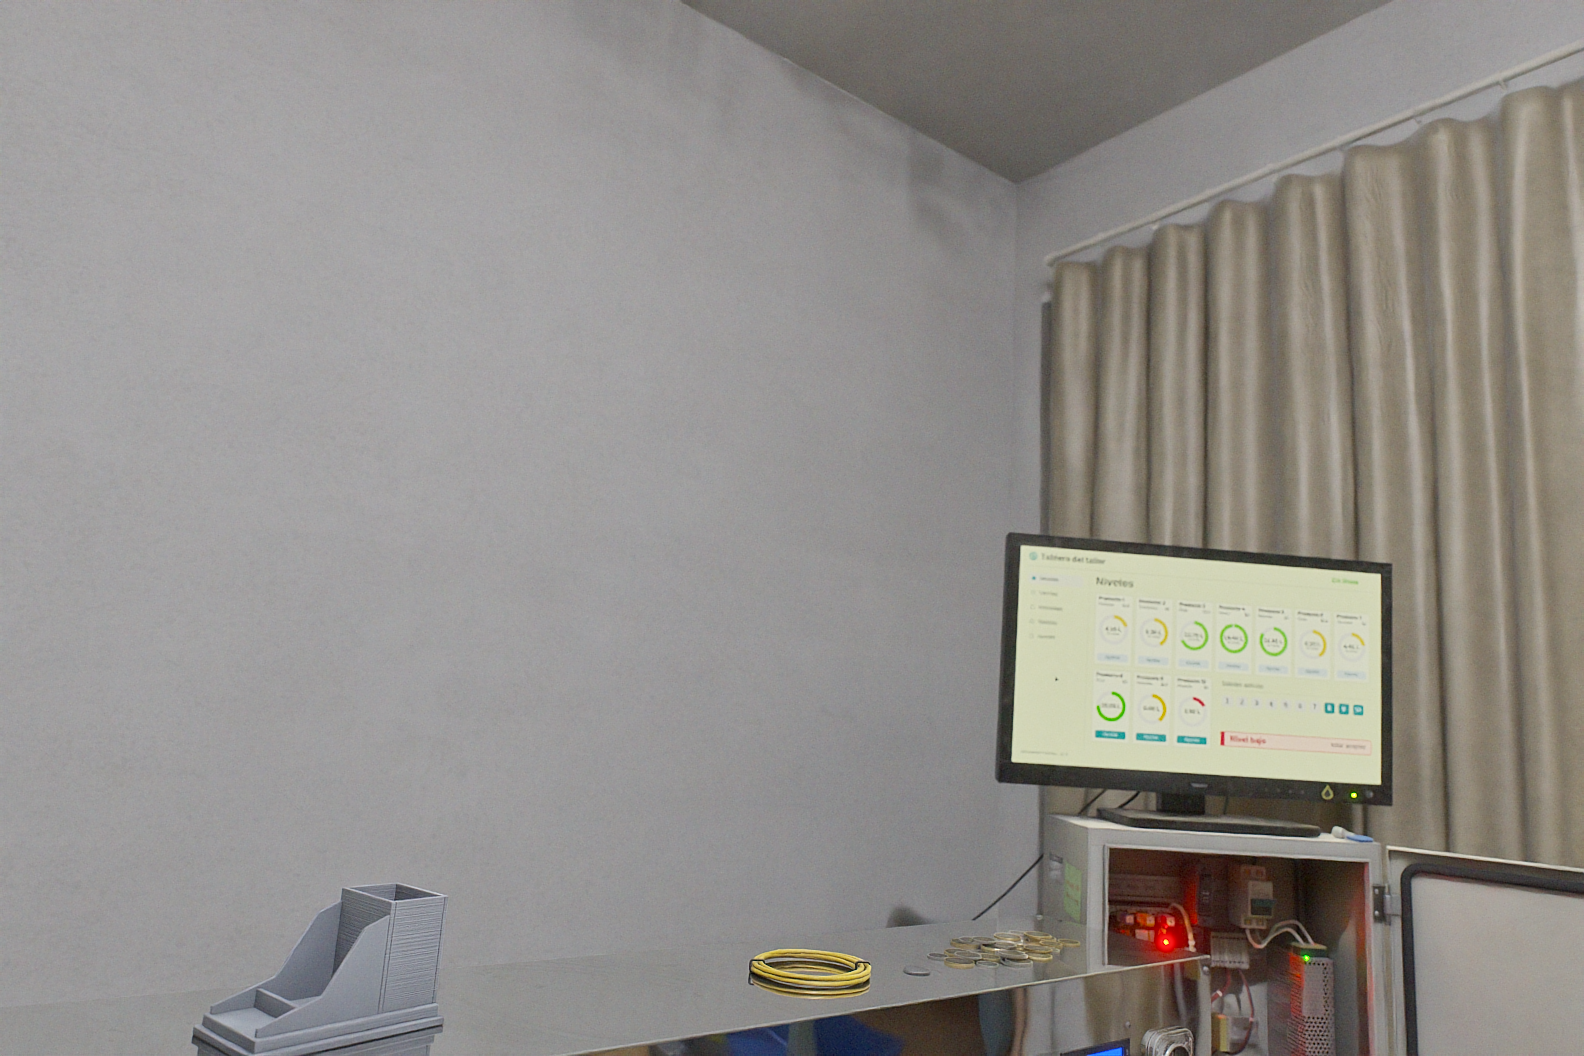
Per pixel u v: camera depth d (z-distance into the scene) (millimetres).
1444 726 1642
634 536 1926
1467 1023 1223
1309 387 1903
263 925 1481
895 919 2214
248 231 1572
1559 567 1542
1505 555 1618
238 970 1455
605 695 1853
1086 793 2181
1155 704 1430
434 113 1776
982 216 2656
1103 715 1422
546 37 1928
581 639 1837
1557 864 1452
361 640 1607
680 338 2039
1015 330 2674
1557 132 1663
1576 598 1529
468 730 1695
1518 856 1527
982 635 2481
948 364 2513
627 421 1944
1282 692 1448
